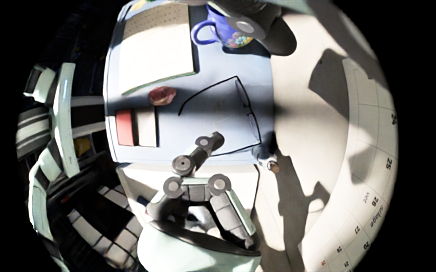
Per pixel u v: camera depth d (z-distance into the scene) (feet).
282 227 0.557
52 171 0.562
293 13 0.193
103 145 4.621
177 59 0.705
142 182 1.319
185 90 0.810
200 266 0.167
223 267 0.172
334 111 0.236
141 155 1.012
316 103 0.332
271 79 0.712
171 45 0.669
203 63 0.737
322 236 0.195
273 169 0.564
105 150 4.610
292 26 0.270
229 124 0.849
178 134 0.913
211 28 0.461
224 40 0.523
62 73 0.428
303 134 0.458
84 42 2.058
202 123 0.869
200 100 0.822
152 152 0.988
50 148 0.561
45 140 0.600
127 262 1.827
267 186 0.942
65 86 0.576
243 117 0.823
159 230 0.230
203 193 0.319
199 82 0.783
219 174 0.354
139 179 1.312
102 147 4.670
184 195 0.313
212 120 0.855
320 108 0.313
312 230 0.266
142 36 0.641
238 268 0.171
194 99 0.824
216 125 0.862
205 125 0.871
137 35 0.635
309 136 0.410
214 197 0.317
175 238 0.227
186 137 0.913
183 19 0.579
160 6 0.510
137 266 2.240
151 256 0.185
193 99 0.825
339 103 0.203
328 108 0.266
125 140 0.938
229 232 0.258
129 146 0.943
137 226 2.958
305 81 0.370
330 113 0.260
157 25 0.602
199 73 0.763
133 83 0.783
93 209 2.502
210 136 0.525
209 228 1.015
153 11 0.533
